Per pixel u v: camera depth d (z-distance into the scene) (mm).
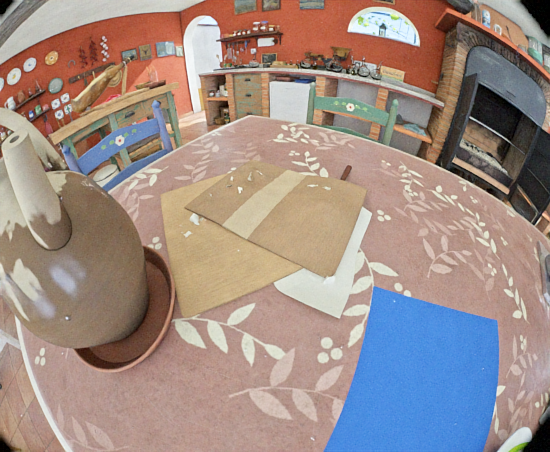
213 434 123
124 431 104
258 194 355
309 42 1895
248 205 333
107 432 94
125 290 135
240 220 312
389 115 601
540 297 136
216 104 2925
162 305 218
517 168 944
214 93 2775
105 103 1034
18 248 60
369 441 106
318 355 184
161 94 1390
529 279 179
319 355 183
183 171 456
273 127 655
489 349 132
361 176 426
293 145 542
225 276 252
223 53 2549
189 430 123
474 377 116
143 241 301
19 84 699
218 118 3063
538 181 612
